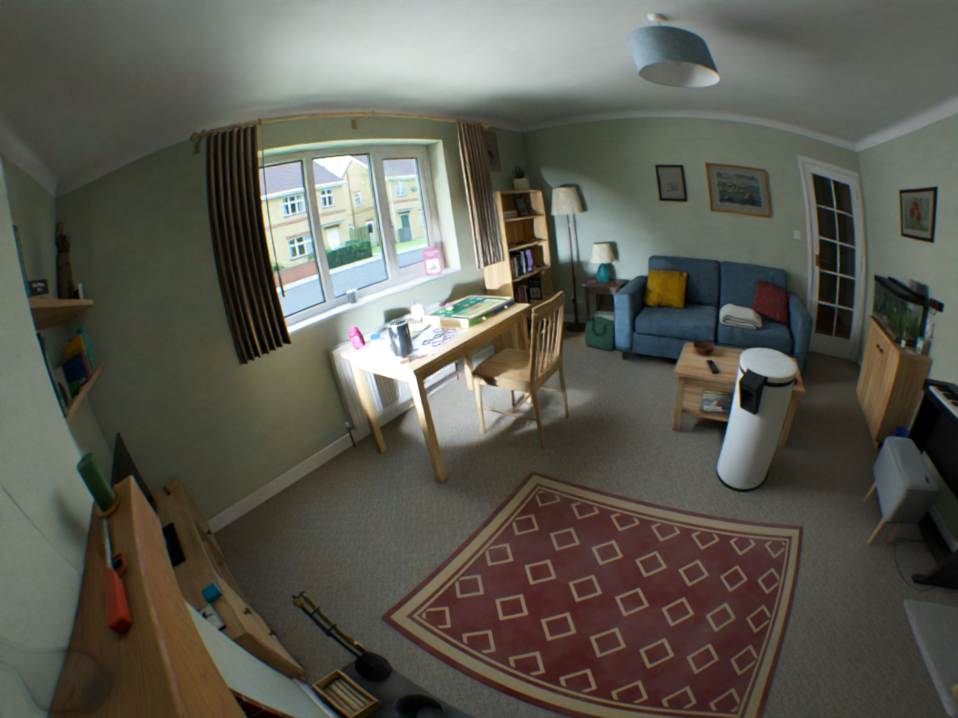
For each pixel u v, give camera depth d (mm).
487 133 3214
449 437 2472
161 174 1094
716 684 514
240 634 605
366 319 2508
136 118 593
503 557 1475
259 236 1595
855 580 472
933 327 544
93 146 468
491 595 1279
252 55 799
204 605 662
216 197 1330
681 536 1344
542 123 3492
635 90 2177
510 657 967
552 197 3576
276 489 2000
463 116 2909
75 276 700
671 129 2715
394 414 2798
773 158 2114
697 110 2397
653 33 819
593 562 1354
